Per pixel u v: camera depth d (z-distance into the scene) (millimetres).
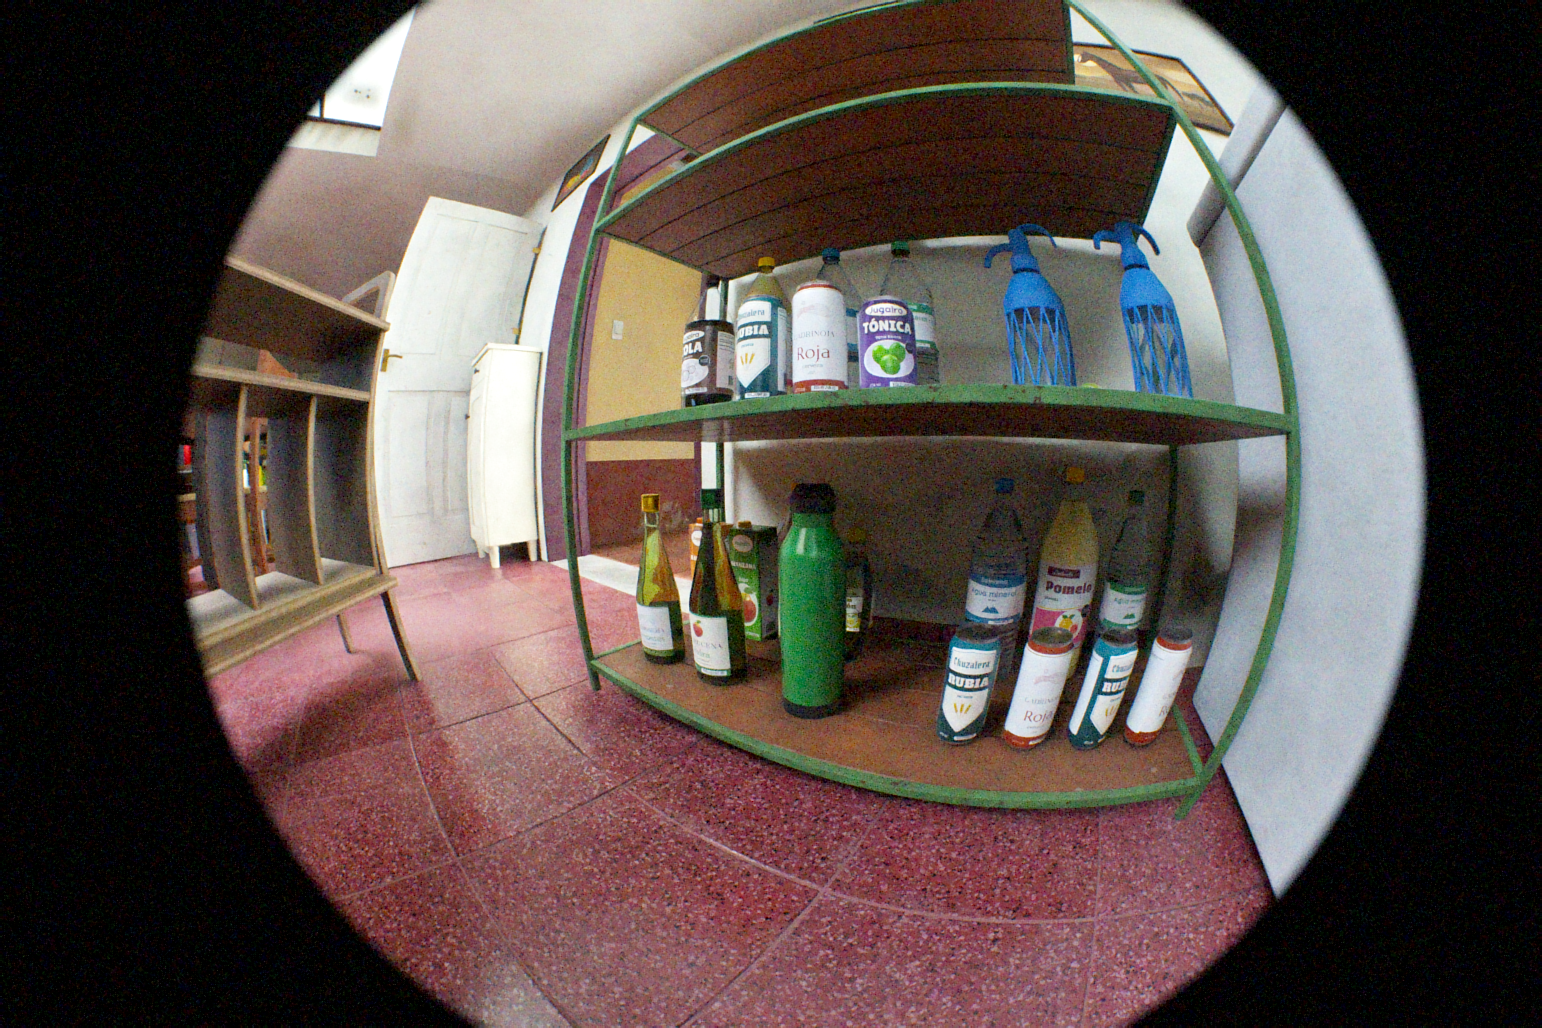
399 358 997
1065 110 199
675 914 189
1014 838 269
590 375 1918
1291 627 122
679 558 1807
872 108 308
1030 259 440
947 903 198
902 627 809
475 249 1267
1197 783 153
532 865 189
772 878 264
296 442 189
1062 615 492
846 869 277
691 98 504
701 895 225
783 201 572
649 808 360
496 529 1402
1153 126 134
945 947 136
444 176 1045
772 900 228
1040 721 355
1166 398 209
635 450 2249
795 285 878
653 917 177
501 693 534
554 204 1646
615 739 502
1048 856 217
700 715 512
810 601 498
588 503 1962
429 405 1273
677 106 525
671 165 2067
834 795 417
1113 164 256
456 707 427
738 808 387
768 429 603
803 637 504
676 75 1072
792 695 520
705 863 278
